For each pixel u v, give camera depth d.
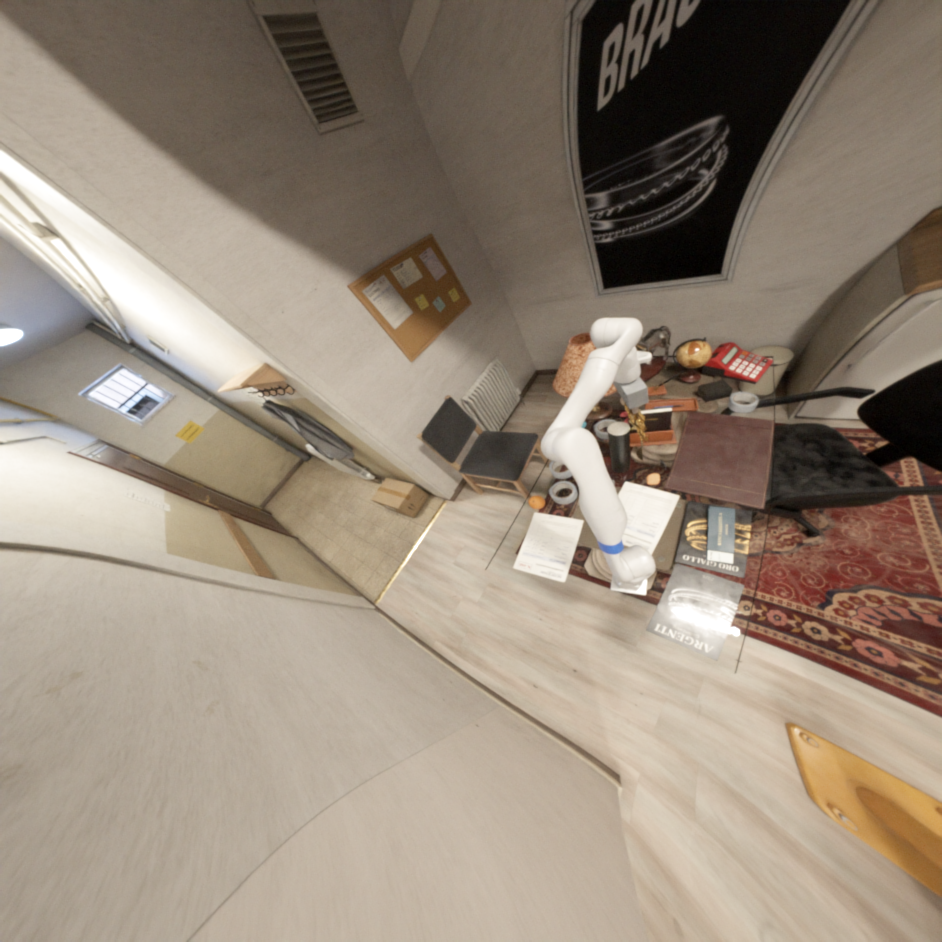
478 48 1.085
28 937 0.321
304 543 3.039
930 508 1.043
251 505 3.598
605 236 1.491
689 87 0.963
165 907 0.346
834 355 1.137
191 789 0.423
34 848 0.351
